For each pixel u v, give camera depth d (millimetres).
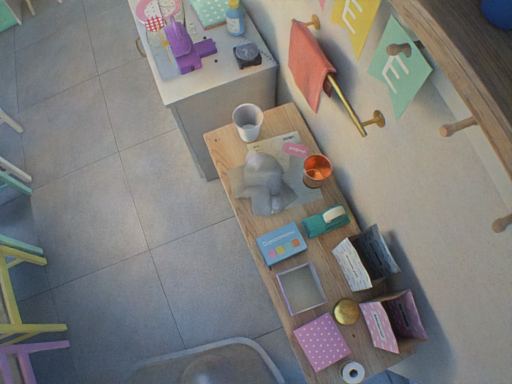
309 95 882
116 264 1806
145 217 1877
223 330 1704
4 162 1688
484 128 249
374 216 960
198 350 1595
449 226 622
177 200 1901
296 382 1623
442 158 569
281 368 1645
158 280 1780
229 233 1844
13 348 1222
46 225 1873
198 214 1876
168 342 1689
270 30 1155
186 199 1901
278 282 1025
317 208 1086
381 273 964
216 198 1900
